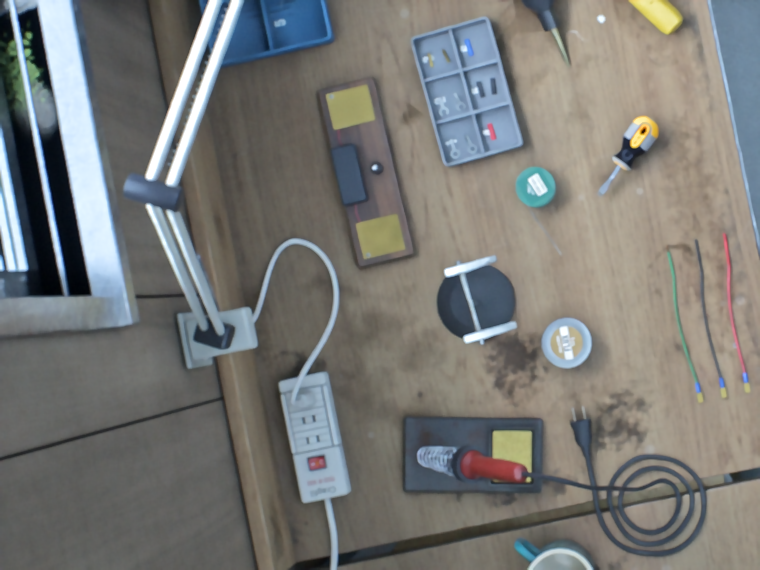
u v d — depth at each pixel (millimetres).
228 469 1837
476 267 1900
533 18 1995
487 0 1995
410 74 1994
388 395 1987
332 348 1988
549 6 1967
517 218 1991
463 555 1983
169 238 1446
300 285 1989
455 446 1974
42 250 1520
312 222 1991
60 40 1524
